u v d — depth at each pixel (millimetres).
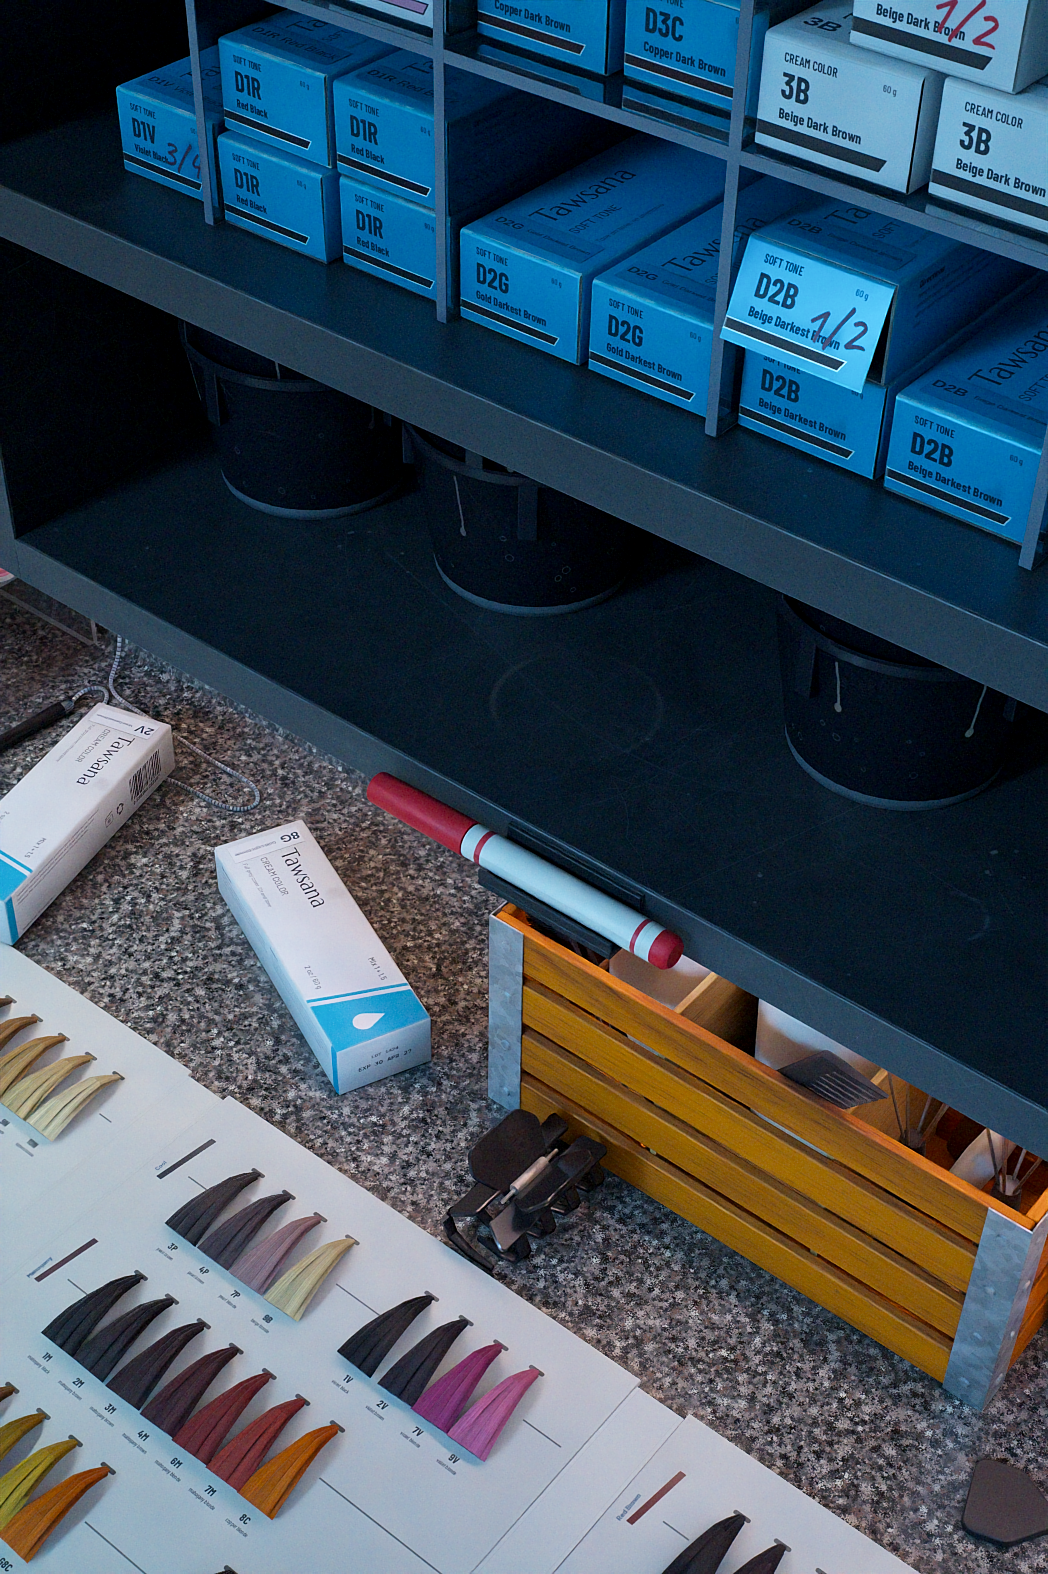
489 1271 965
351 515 899
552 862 749
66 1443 886
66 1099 1021
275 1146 1013
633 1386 916
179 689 1283
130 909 1140
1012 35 516
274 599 853
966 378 602
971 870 738
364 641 832
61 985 1092
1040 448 575
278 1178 998
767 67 562
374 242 701
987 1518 870
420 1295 949
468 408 659
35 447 869
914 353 602
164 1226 976
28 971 1100
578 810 758
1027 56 520
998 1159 933
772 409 629
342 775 1223
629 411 648
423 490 832
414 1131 1027
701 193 689
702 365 633
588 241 662
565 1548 858
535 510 796
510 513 802
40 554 874
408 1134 1025
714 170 702
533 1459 888
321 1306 944
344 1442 893
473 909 1144
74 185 760
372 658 824
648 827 752
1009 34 517
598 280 644
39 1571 847
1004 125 530
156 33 824
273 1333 933
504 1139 973
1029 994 693
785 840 748
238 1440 882
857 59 544
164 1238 971
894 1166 865
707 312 629
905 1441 902
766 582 615
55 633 1325
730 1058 900
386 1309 943
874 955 706
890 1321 924
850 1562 855
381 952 1072
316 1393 910
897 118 545
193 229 736
